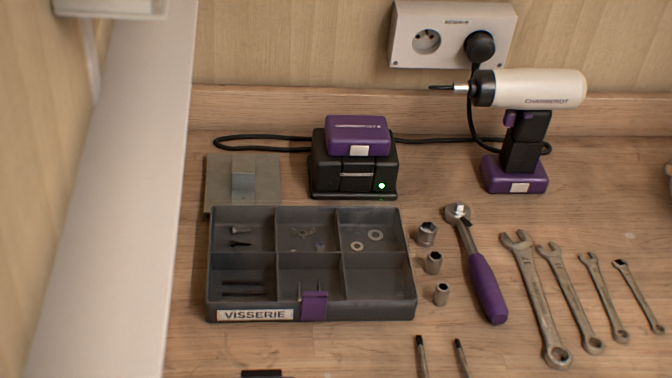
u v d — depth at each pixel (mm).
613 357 899
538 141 1049
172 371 834
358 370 853
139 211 548
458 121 1174
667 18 1112
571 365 885
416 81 1144
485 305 913
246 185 1029
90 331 470
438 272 968
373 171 1032
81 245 520
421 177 1108
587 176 1140
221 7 1041
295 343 873
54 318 475
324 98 1126
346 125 1028
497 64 1089
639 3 1092
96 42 648
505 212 1067
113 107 635
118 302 487
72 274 501
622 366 891
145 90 657
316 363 855
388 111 1151
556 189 1113
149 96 651
